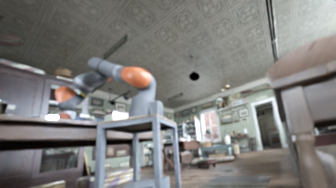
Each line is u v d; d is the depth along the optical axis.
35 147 1.151
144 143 6.280
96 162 0.786
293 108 0.413
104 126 0.831
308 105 0.407
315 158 0.378
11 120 0.727
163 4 2.402
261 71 5.239
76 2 2.194
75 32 2.685
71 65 3.547
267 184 1.282
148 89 1.080
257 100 5.959
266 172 1.768
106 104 5.228
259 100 5.916
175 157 1.106
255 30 3.250
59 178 2.085
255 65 4.763
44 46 2.894
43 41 2.779
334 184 0.440
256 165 2.364
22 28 2.473
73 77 4.038
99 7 2.310
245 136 5.656
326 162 0.470
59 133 0.898
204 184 1.591
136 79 0.971
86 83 1.107
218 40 3.399
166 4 2.409
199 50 3.653
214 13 2.694
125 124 0.829
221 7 2.596
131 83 1.006
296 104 0.410
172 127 1.122
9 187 1.707
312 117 0.399
